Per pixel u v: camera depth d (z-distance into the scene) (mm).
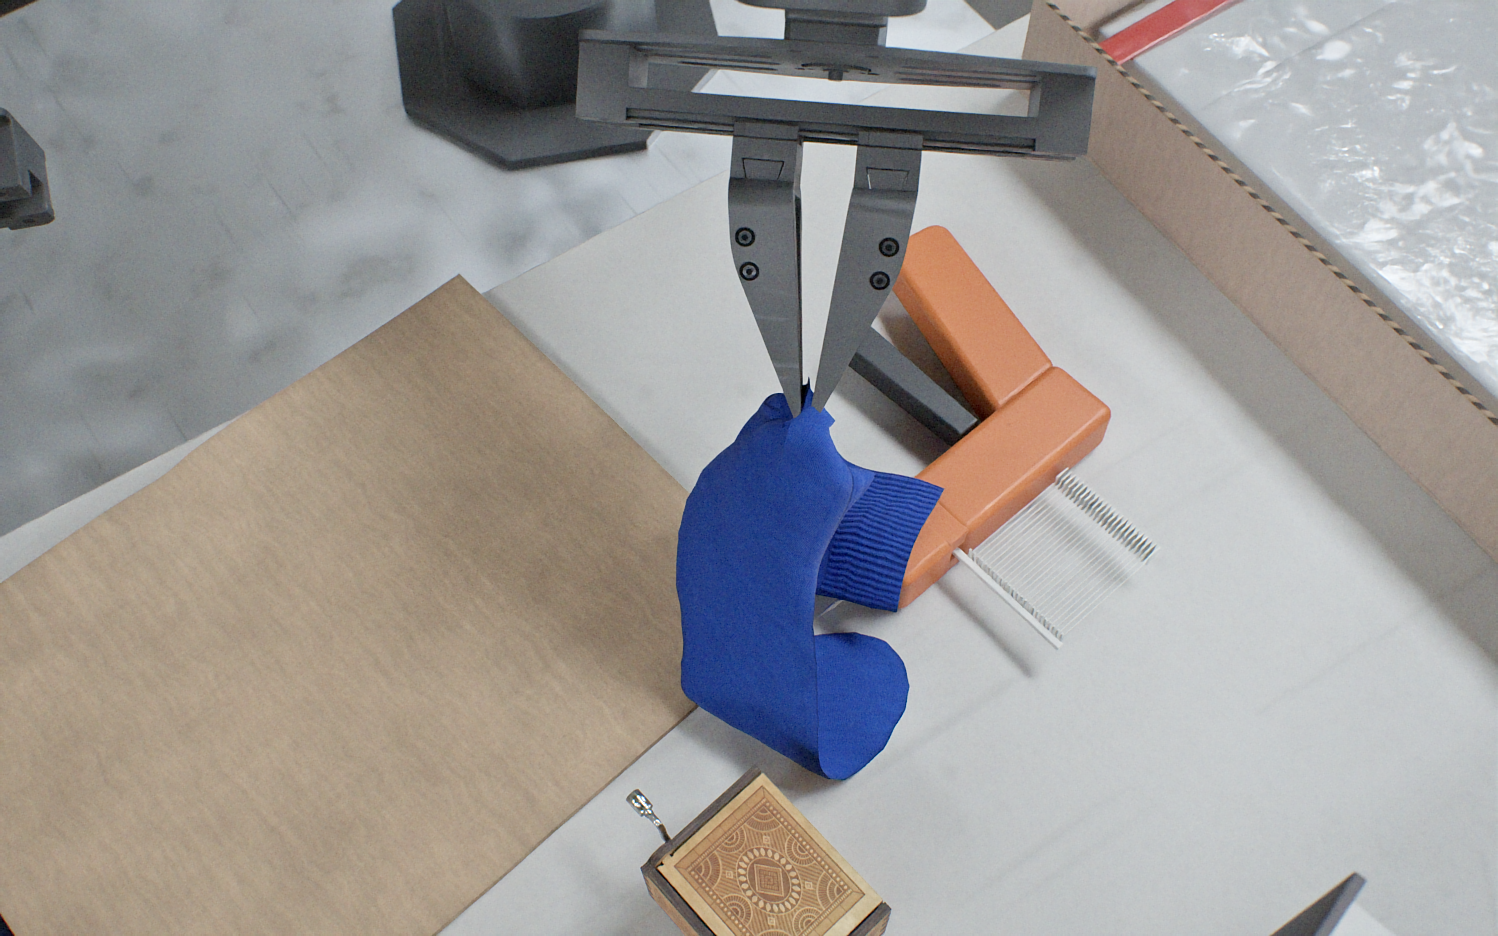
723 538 500
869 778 531
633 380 615
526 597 561
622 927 506
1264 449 597
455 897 506
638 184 909
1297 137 643
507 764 528
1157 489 588
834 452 466
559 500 583
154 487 586
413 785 526
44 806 521
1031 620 544
